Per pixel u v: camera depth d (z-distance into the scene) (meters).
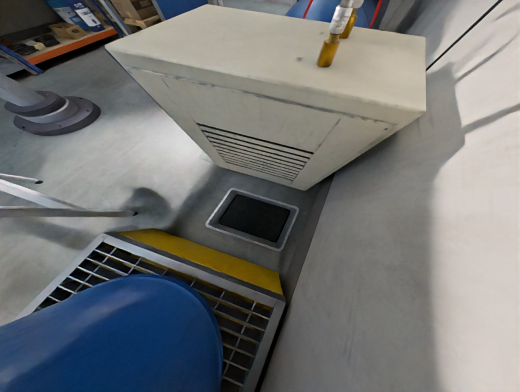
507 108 0.159
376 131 0.218
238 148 0.449
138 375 0.181
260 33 0.261
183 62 0.209
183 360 0.228
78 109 0.916
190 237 0.628
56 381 0.149
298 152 0.355
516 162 0.132
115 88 1.102
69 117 0.880
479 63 0.221
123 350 0.194
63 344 0.179
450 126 0.214
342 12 0.155
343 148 0.283
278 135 0.308
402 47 0.251
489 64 0.204
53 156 0.801
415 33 0.553
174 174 0.771
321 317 0.270
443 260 0.146
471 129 0.184
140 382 0.178
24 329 0.195
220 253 0.548
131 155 0.819
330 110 0.210
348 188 0.433
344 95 0.183
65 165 0.776
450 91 0.247
